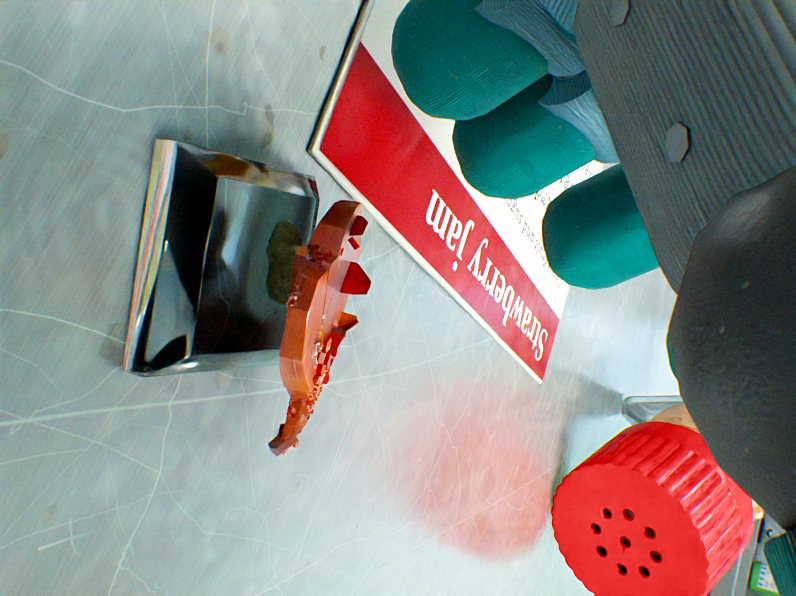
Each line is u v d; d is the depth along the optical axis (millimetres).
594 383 318
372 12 137
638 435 289
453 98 104
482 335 209
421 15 102
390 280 161
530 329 235
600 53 51
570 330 277
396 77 147
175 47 103
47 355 94
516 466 251
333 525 158
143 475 111
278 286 112
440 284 180
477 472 222
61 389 96
